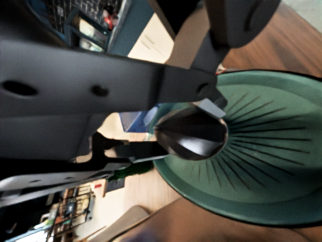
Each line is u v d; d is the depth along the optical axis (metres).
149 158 0.075
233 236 0.103
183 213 0.136
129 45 1.294
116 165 0.058
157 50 1.380
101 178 0.065
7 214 5.114
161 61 1.550
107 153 0.070
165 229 0.110
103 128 4.609
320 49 0.129
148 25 1.087
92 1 2.170
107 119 4.402
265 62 0.168
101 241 0.227
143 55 1.443
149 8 0.951
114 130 3.198
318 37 0.132
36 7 2.200
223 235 0.104
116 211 1.872
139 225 0.115
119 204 1.848
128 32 1.147
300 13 0.645
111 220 1.939
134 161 0.067
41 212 5.919
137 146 0.078
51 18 2.440
